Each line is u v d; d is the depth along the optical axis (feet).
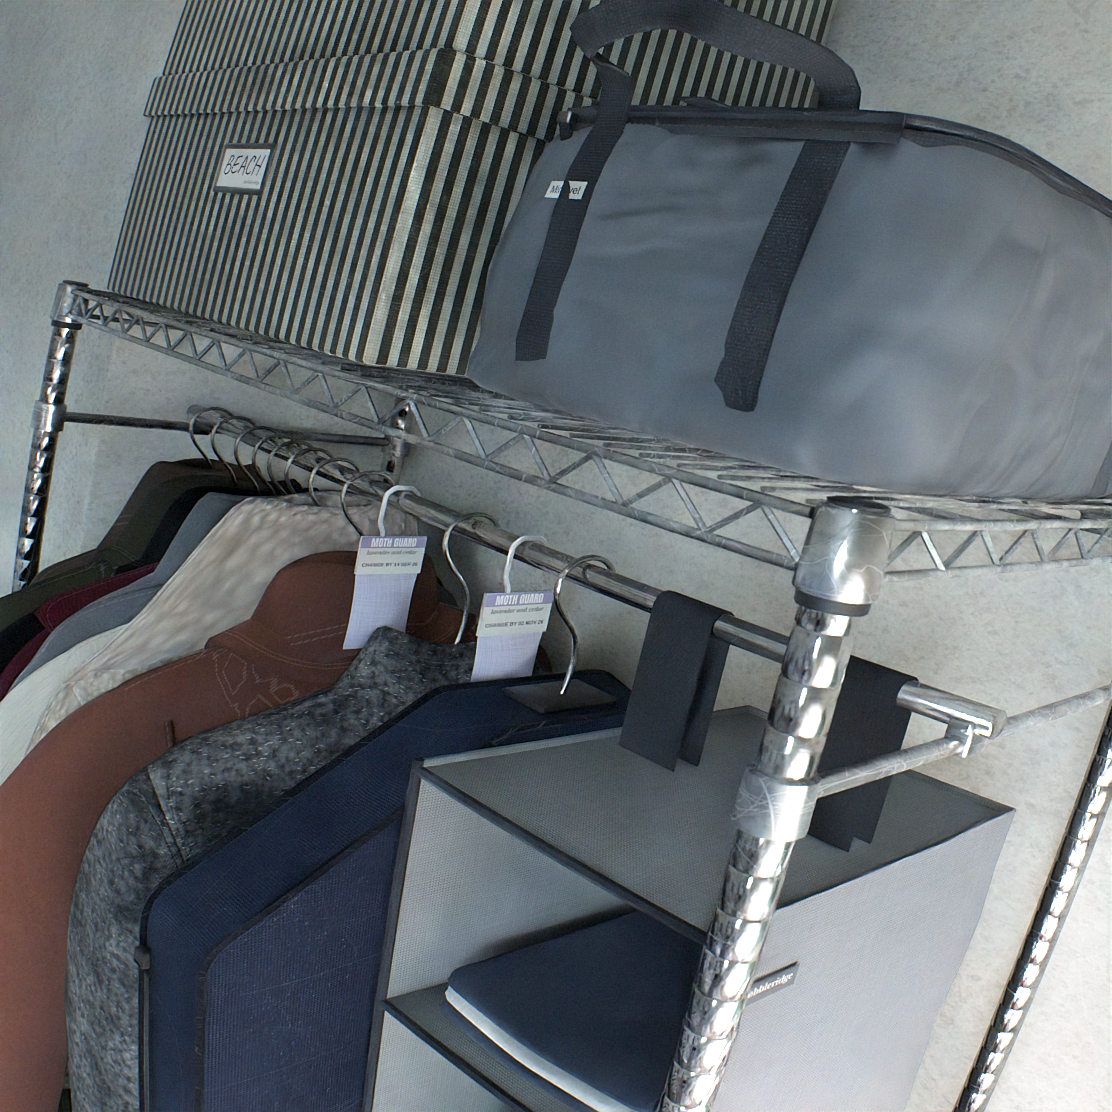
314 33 2.730
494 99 2.466
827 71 1.867
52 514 3.789
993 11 3.211
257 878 1.984
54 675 2.716
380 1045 2.120
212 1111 1.838
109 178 3.809
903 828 2.237
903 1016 2.274
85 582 3.194
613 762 2.318
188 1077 1.842
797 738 1.508
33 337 4.108
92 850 2.230
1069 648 2.876
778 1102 1.943
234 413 3.979
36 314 4.118
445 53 2.345
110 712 2.541
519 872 2.345
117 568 3.140
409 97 2.389
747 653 3.458
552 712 2.453
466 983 2.068
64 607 2.896
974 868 2.326
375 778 2.216
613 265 2.070
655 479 3.747
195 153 3.060
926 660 3.108
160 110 3.222
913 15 3.370
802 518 3.399
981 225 1.822
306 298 2.571
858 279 1.791
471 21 2.377
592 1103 1.812
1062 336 2.001
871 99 3.425
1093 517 2.779
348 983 2.064
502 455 4.196
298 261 2.615
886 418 1.753
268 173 2.763
